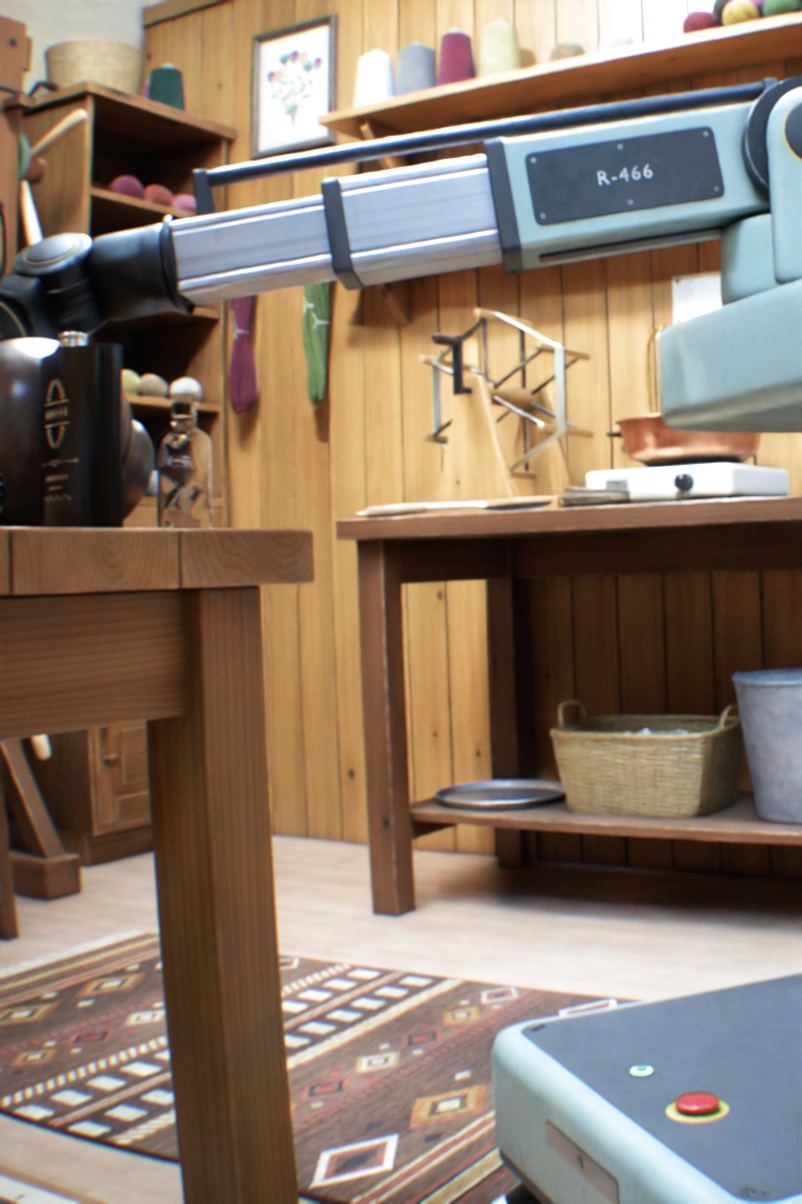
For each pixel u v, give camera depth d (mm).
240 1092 940
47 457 903
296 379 3506
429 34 3379
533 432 3018
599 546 3045
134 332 3716
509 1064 1169
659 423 2611
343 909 2716
